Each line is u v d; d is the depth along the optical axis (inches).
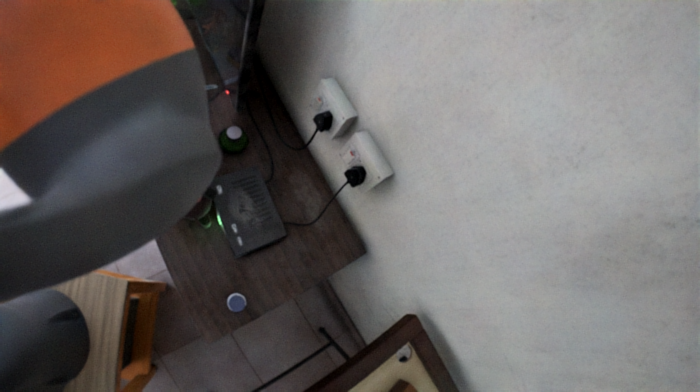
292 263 25.21
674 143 6.35
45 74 2.58
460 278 19.27
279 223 24.47
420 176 18.96
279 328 41.59
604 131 8.61
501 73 11.55
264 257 24.41
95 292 19.35
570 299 12.15
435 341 25.17
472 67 12.66
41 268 2.64
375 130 20.90
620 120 7.90
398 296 27.74
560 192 11.23
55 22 2.46
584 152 9.65
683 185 6.40
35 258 2.50
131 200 3.56
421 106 16.47
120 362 19.01
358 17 17.28
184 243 22.01
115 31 3.13
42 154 2.90
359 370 19.83
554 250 12.36
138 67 3.57
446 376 22.33
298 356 40.98
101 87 3.18
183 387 32.49
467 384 23.18
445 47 13.37
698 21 4.38
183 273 21.13
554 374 14.09
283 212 26.58
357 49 18.76
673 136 6.32
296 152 29.33
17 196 30.00
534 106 10.88
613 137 8.37
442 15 12.59
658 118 6.61
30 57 2.38
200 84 5.24
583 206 10.41
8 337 9.95
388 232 24.80
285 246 25.52
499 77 11.72
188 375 33.51
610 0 6.40
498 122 12.77
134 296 30.20
